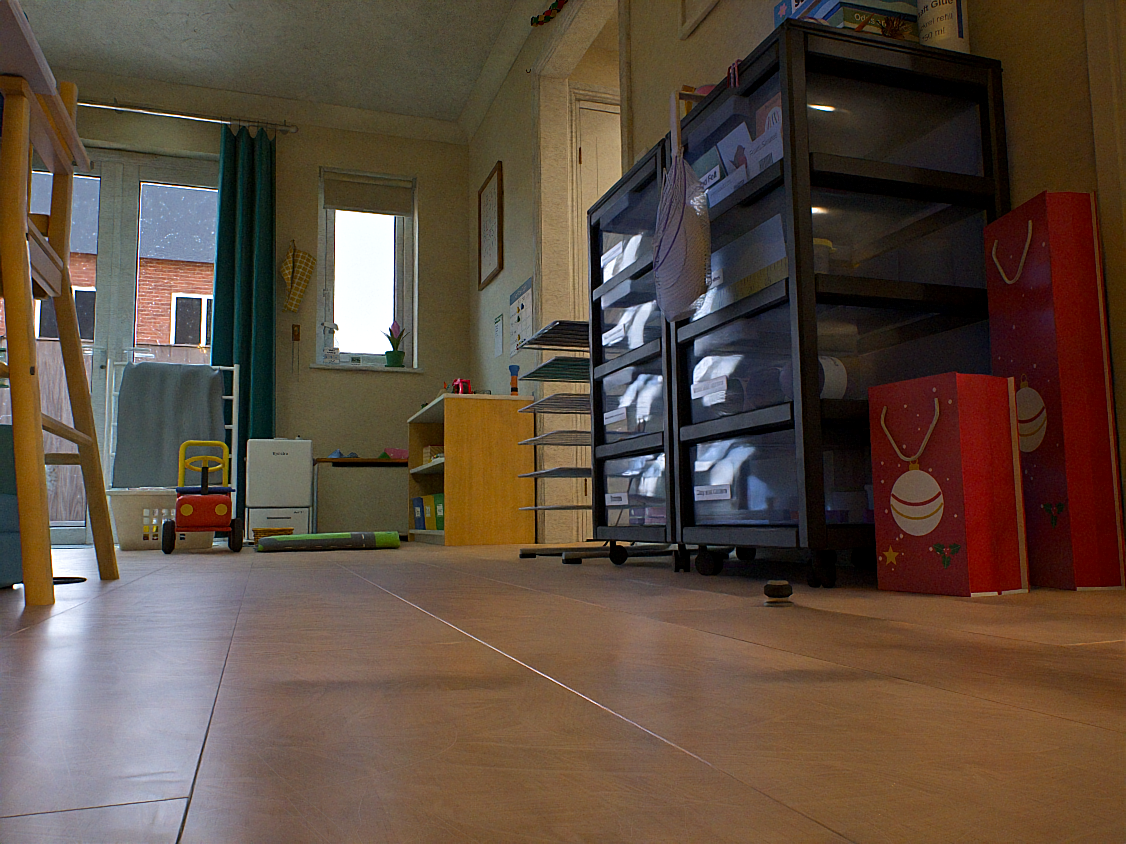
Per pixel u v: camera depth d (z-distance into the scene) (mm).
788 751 364
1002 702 452
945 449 1062
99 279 4503
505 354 4247
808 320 1185
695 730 402
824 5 1479
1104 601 956
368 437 4760
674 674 547
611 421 1848
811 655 614
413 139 5019
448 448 3545
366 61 4348
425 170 5024
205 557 2629
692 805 297
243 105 4705
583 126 4019
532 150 3819
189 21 3982
